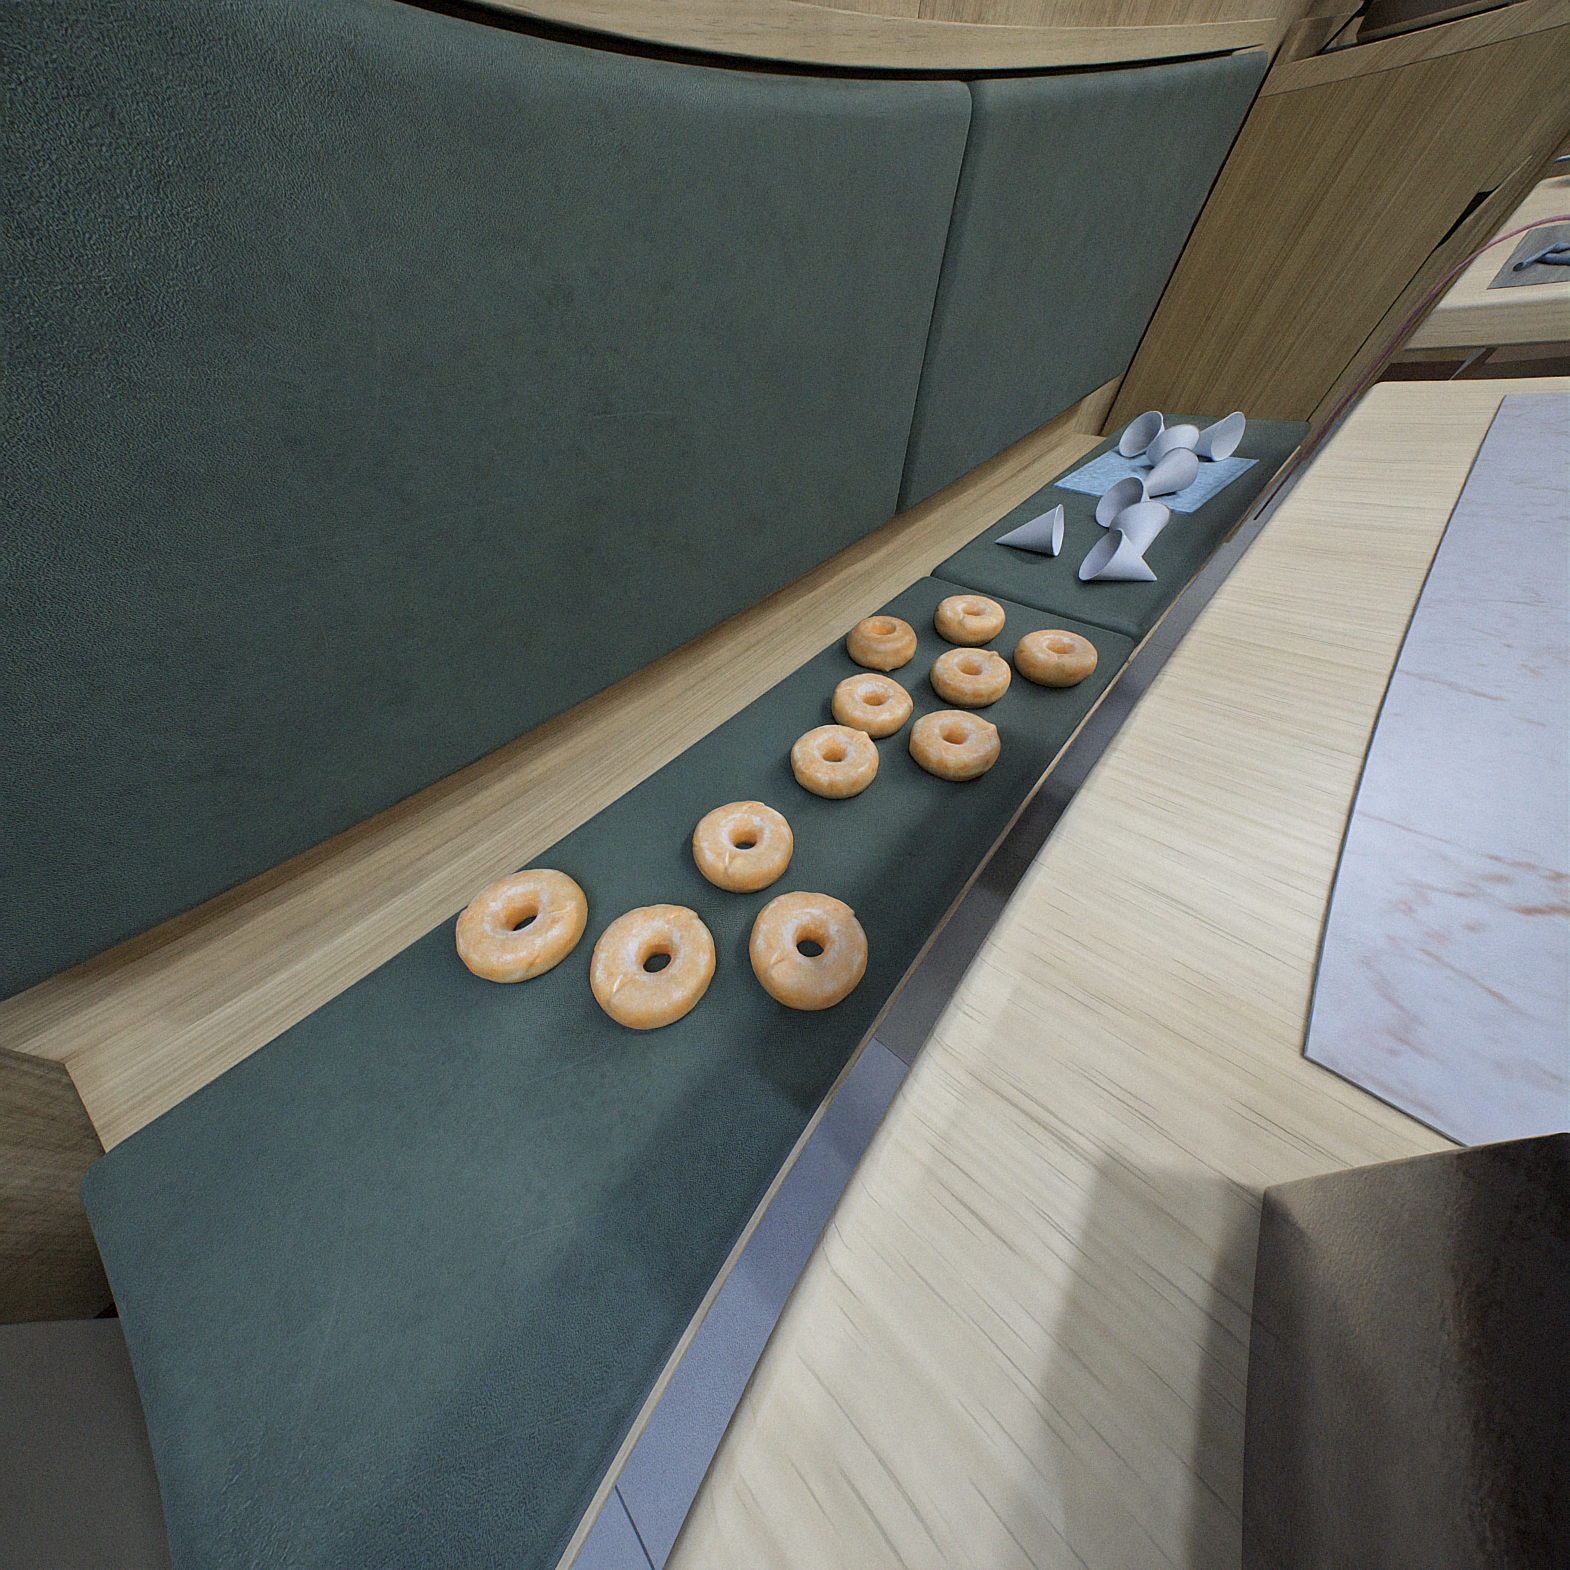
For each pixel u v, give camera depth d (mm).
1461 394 440
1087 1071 128
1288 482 2259
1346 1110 127
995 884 1006
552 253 376
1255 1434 96
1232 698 220
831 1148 732
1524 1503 68
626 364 437
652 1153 350
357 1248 329
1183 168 1089
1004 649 738
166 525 307
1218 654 241
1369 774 191
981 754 543
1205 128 1079
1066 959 146
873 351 652
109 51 261
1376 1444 81
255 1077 386
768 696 665
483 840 586
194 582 322
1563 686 220
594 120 370
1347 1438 84
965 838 518
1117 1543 92
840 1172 716
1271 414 1587
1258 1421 96
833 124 497
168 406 294
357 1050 393
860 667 709
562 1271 318
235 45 277
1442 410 422
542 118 352
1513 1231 78
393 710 419
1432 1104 128
